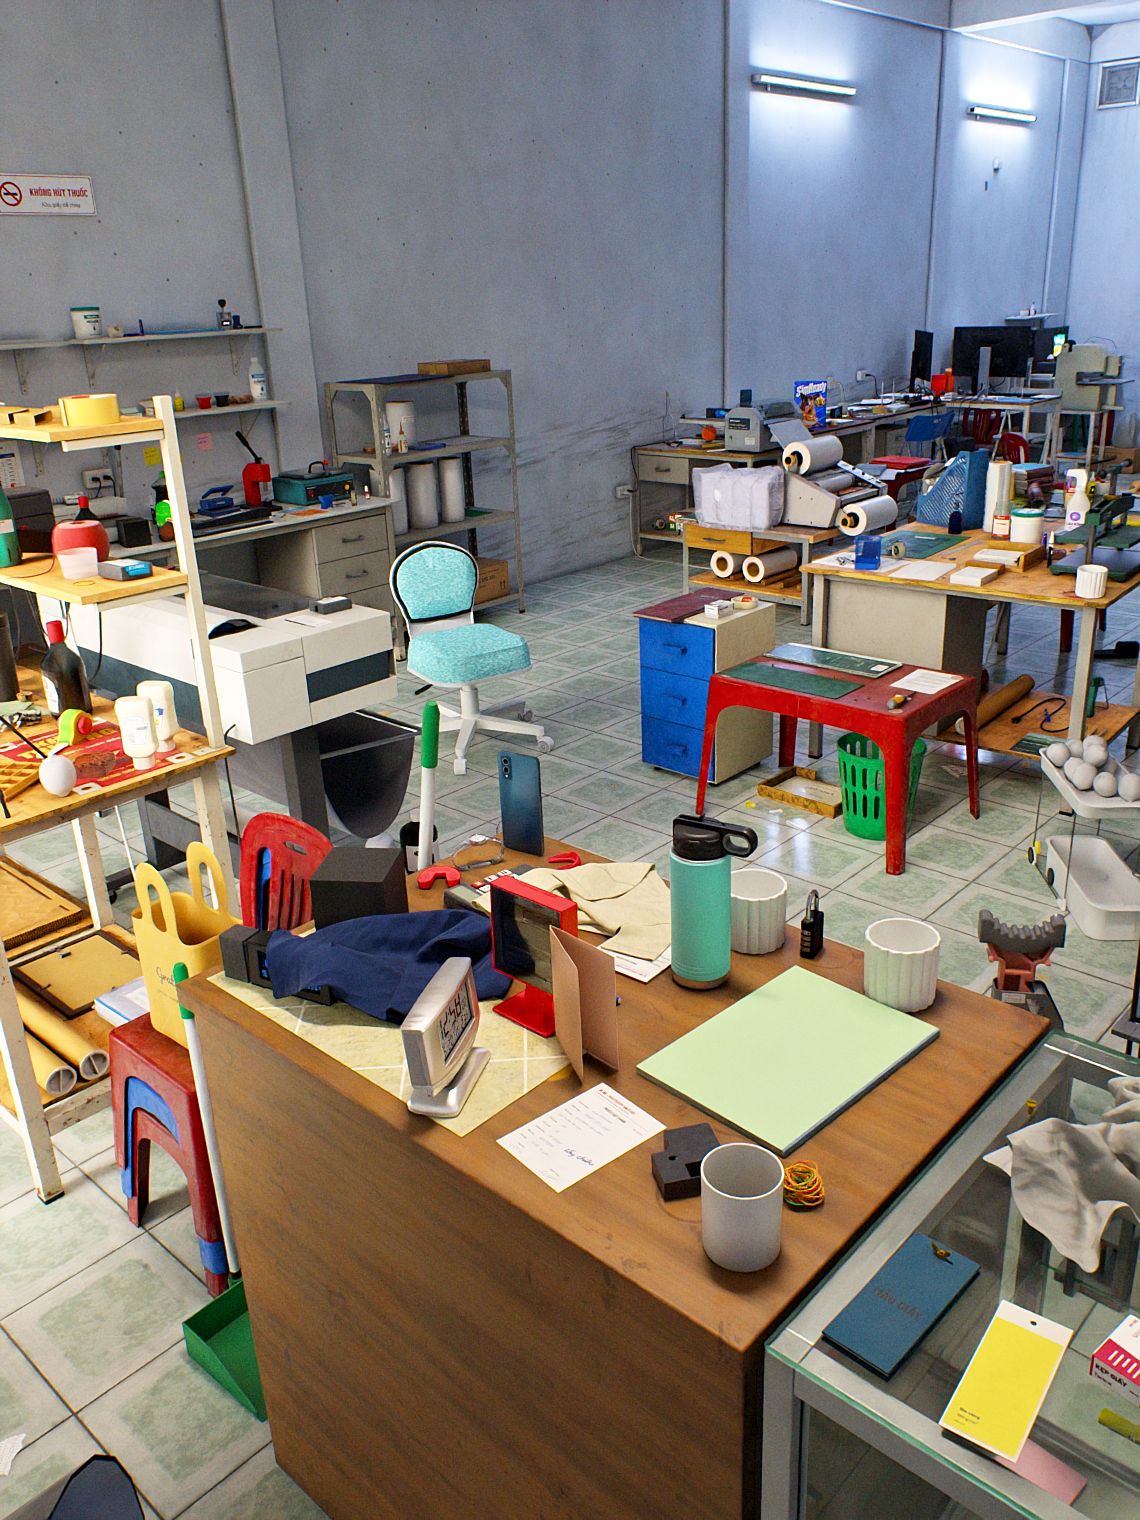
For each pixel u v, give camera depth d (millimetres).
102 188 5118
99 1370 2124
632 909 1697
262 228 5652
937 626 4224
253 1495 1892
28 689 3022
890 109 9321
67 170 4999
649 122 7429
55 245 5029
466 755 4844
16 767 2471
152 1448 1976
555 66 6786
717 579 6841
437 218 6420
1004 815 4117
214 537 5142
